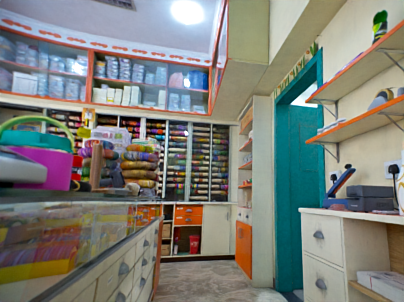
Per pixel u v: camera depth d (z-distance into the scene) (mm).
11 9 3619
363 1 1614
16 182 453
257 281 2822
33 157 492
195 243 3996
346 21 1757
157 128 4221
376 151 1410
